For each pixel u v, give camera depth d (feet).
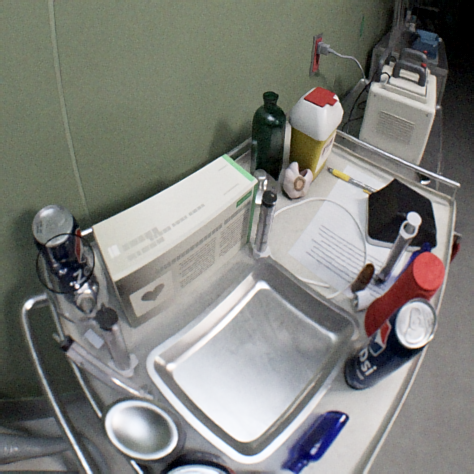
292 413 0.284
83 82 1.018
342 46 3.271
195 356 0.552
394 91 2.049
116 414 0.169
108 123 1.124
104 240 0.669
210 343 0.606
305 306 0.706
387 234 0.883
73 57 0.973
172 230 0.752
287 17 2.075
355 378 0.322
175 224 0.777
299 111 1.385
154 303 0.677
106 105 1.109
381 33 5.558
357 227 1.049
